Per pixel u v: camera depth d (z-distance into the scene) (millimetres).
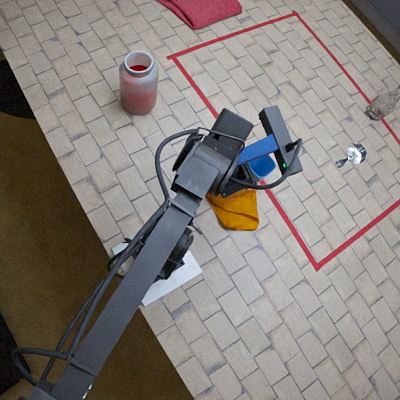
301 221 816
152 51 921
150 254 378
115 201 783
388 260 810
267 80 932
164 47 929
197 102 884
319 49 995
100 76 879
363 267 798
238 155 471
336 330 746
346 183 861
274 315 743
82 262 1596
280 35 993
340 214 833
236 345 716
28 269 1559
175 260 638
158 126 851
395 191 873
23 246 1587
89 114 842
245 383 694
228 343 716
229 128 476
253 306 745
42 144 1749
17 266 1557
